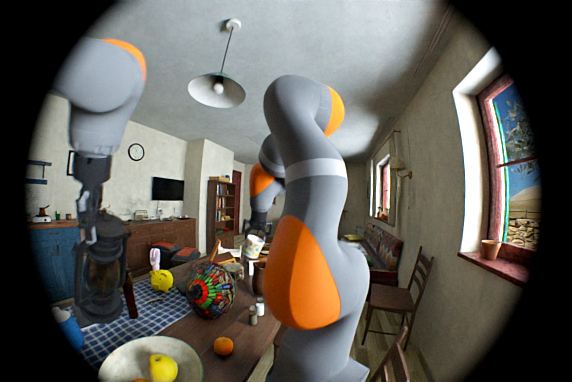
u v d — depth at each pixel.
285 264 0.249
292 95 0.315
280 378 0.275
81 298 0.234
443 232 0.977
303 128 0.309
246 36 0.918
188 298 0.573
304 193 0.295
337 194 0.292
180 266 1.044
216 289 0.571
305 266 0.239
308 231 0.261
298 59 1.154
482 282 0.510
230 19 0.748
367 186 4.184
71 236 1.068
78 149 0.157
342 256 0.269
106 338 0.306
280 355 0.303
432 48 0.724
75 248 0.188
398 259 1.824
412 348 0.937
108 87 0.133
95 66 0.106
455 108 0.770
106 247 0.238
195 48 0.974
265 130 2.747
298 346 0.285
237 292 0.822
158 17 0.617
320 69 1.252
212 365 0.358
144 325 0.441
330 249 0.255
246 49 1.048
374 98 1.565
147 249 2.090
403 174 1.856
